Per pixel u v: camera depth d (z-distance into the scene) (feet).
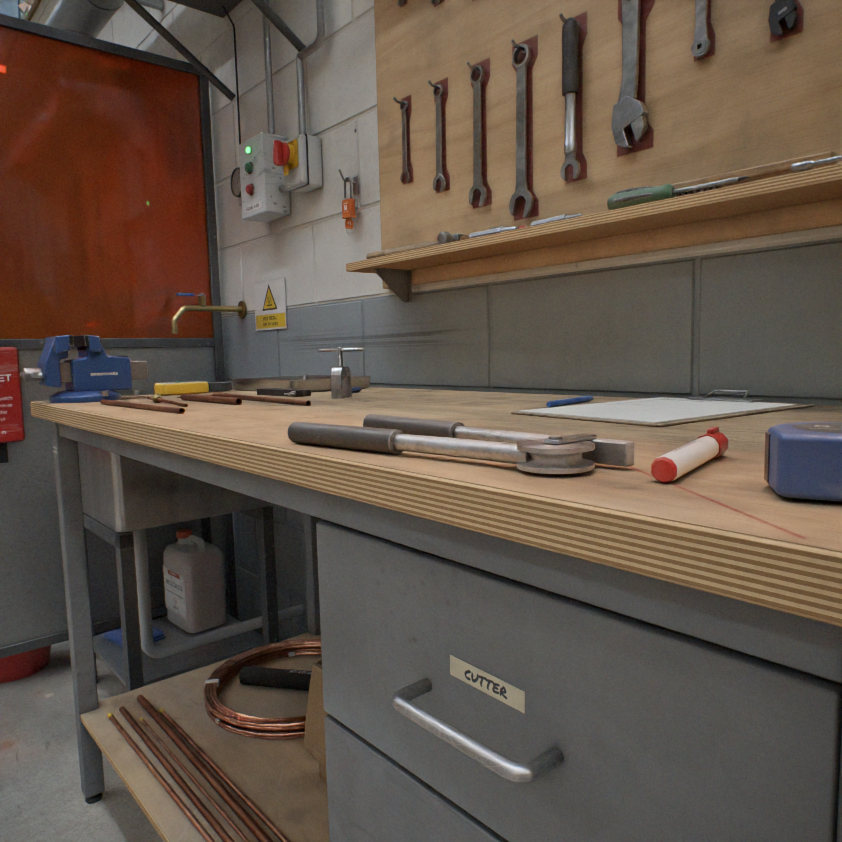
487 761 1.440
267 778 4.062
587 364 4.069
